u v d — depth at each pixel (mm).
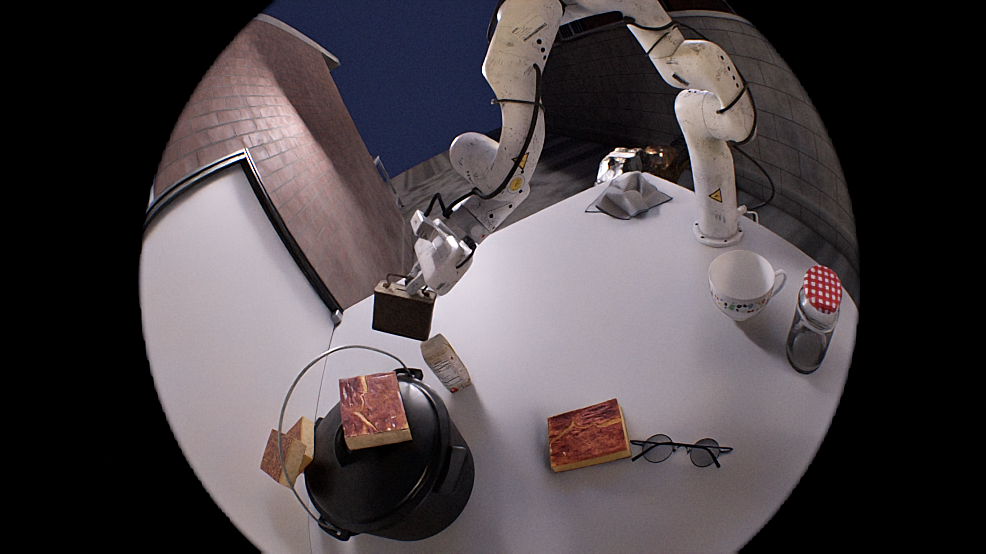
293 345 689
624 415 408
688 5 2162
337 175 1809
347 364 755
